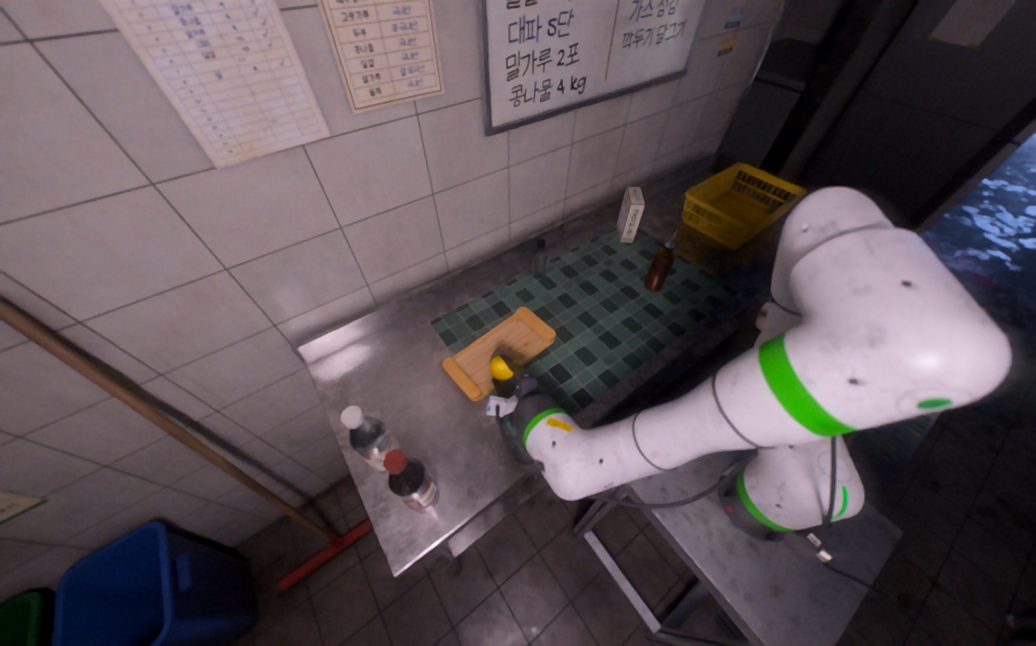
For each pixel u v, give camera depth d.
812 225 0.438
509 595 1.360
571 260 1.306
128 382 0.793
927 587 1.382
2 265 0.565
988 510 1.553
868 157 2.297
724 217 1.294
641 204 1.239
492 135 0.928
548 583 1.384
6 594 0.954
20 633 1.005
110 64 0.503
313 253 0.858
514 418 0.696
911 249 0.356
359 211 0.860
